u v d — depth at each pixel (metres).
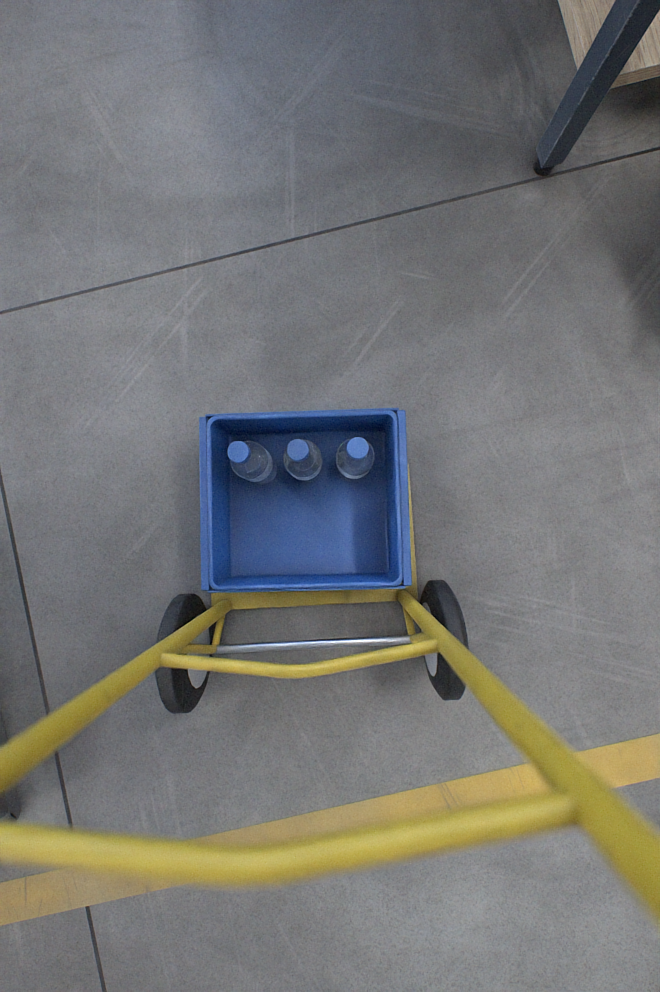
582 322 0.859
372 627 0.846
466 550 0.847
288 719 0.843
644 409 0.849
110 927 0.836
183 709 0.691
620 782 0.821
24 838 0.217
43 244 0.896
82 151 0.902
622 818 0.187
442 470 0.855
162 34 0.908
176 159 0.896
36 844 0.216
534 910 0.816
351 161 0.885
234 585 0.720
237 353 0.875
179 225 0.890
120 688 0.410
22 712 0.858
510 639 0.838
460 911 0.820
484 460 0.853
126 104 0.903
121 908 0.837
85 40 0.912
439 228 0.875
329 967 0.822
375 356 0.867
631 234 0.863
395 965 0.819
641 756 0.822
